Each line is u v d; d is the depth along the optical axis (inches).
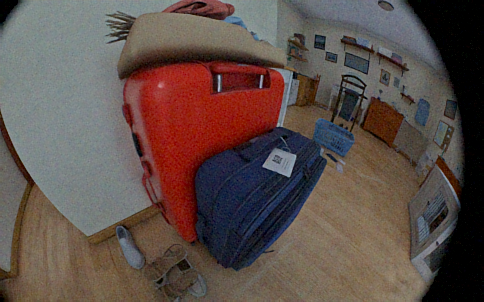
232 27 8.91
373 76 64.44
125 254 20.69
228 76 12.83
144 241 25.48
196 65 9.29
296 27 89.43
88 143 15.39
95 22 7.56
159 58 9.19
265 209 8.69
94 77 11.92
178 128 10.36
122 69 9.59
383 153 56.26
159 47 6.94
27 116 6.78
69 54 7.83
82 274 15.58
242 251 12.35
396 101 51.21
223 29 8.42
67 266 15.30
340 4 31.27
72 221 17.13
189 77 8.74
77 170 15.51
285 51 99.18
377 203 27.94
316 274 18.11
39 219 21.15
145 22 5.41
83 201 17.90
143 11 10.35
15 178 19.24
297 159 12.07
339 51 82.66
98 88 13.04
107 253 21.51
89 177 17.41
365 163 46.77
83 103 12.54
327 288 14.77
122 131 18.35
